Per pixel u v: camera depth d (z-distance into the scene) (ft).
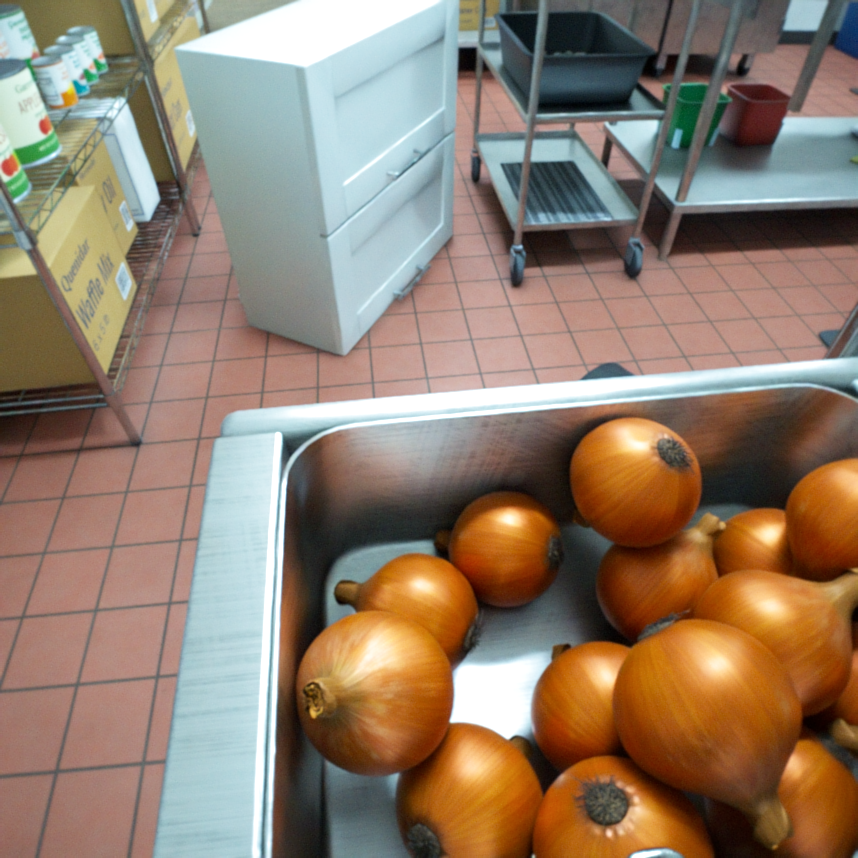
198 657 0.799
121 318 4.968
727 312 6.054
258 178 4.562
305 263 4.976
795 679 0.850
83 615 3.849
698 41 10.338
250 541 0.923
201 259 6.779
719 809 0.885
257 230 4.960
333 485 1.187
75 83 4.911
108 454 4.794
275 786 0.702
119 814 3.075
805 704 0.860
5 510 4.417
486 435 1.153
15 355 4.230
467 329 5.866
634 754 0.785
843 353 1.546
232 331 5.869
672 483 1.004
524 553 1.134
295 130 4.110
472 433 1.143
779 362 5.525
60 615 3.847
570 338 5.766
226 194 4.832
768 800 0.736
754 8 4.941
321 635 0.914
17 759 3.248
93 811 3.082
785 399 1.183
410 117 5.243
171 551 4.181
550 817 0.792
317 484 1.147
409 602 1.039
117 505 4.450
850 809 0.814
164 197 6.779
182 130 7.089
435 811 0.836
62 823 3.039
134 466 4.707
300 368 5.488
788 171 6.727
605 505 1.037
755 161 6.900
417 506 1.304
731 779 0.711
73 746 3.302
